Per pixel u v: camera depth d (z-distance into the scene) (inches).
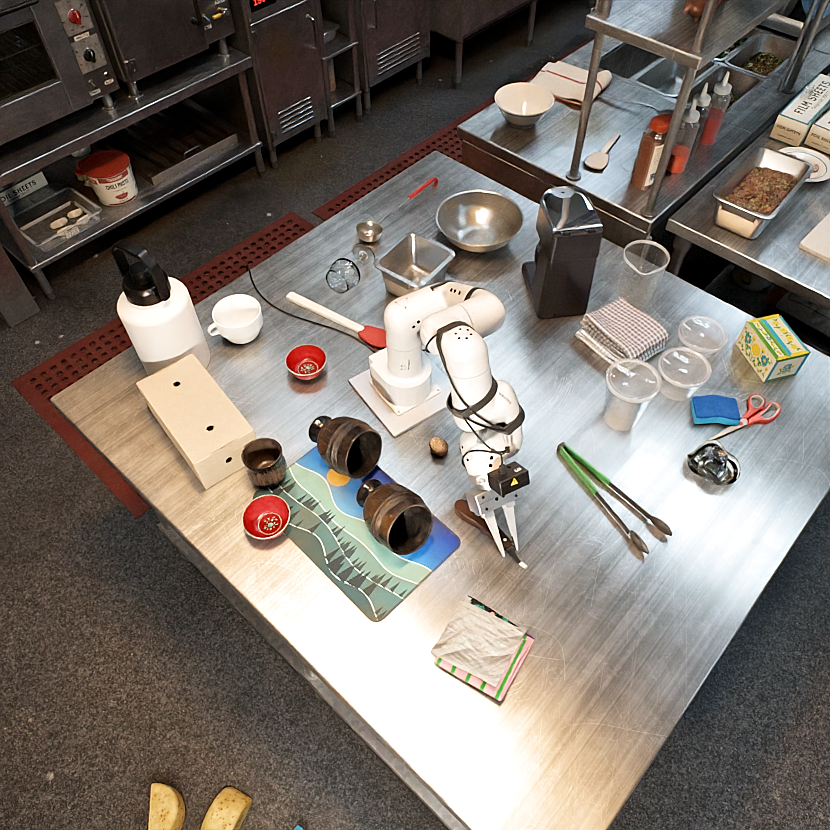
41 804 76.94
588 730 49.62
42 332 118.86
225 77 123.69
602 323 69.16
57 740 80.80
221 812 73.88
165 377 63.25
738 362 69.94
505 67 170.97
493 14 157.07
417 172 88.80
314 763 79.34
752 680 84.69
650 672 51.99
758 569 56.83
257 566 57.04
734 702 83.19
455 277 77.31
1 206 108.11
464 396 51.03
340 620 54.37
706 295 75.58
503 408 52.25
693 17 69.10
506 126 92.13
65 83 104.77
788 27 105.26
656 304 74.78
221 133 137.71
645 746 48.99
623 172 86.10
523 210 84.25
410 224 82.72
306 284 76.68
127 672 85.35
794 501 60.55
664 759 79.53
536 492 61.12
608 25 69.88
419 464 62.85
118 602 90.61
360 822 75.88
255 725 81.74
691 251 100.80
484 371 50.21
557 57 173.82
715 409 64.91
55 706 83.02
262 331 72.52
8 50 116.68
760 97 96.27
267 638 78.25
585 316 69.76
